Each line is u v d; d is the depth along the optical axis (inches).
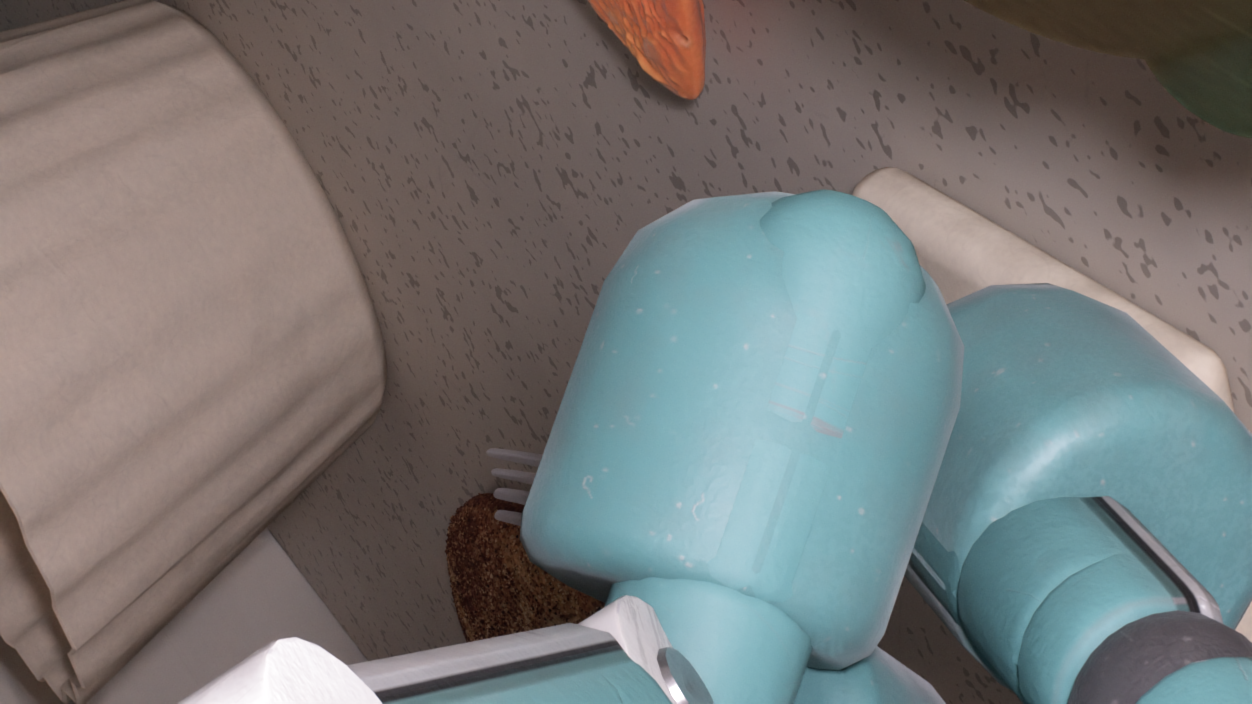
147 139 19.70
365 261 20.14
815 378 7.85
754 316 7.87
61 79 19.92
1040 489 8.42
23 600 22.08
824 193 8.08
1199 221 11.34
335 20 18.29
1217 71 8.40
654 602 7.79
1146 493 8.52
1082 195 11.97
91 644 19.96
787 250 7.93
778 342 7.86
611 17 14.05
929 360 8.03
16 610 22.07
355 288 20.22
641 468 7.85
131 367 19.31
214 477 19.92
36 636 21.74
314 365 20.15
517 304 18.08
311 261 19.99
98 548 19.35
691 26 13.57
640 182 15.62
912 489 8.05
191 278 19.54
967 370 8.78
